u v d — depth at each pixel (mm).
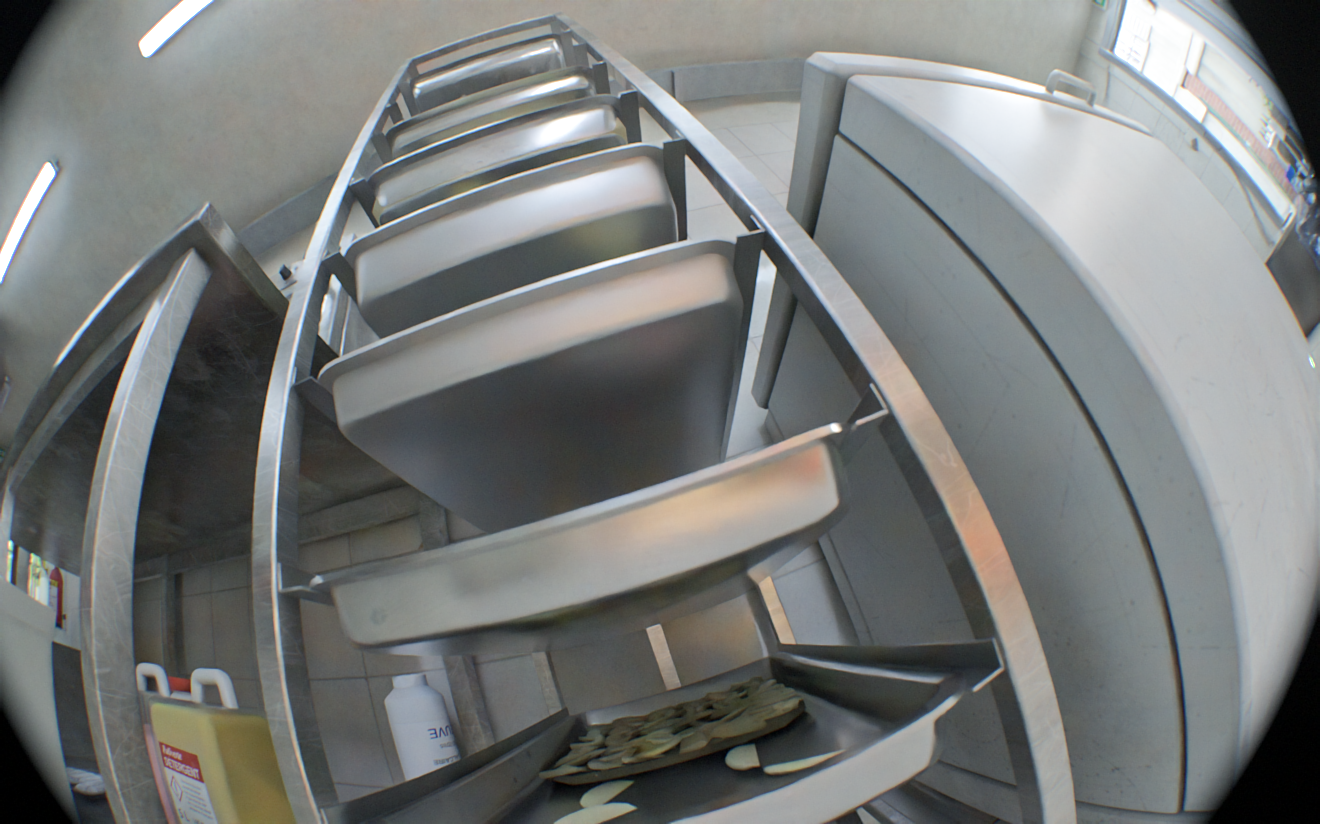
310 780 122
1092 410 171
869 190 330
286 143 1202
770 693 390
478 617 185
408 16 1024
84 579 102
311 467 653
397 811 152
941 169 239
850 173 345
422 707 516
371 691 652
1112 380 152
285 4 741
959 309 276
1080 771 134
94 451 361
